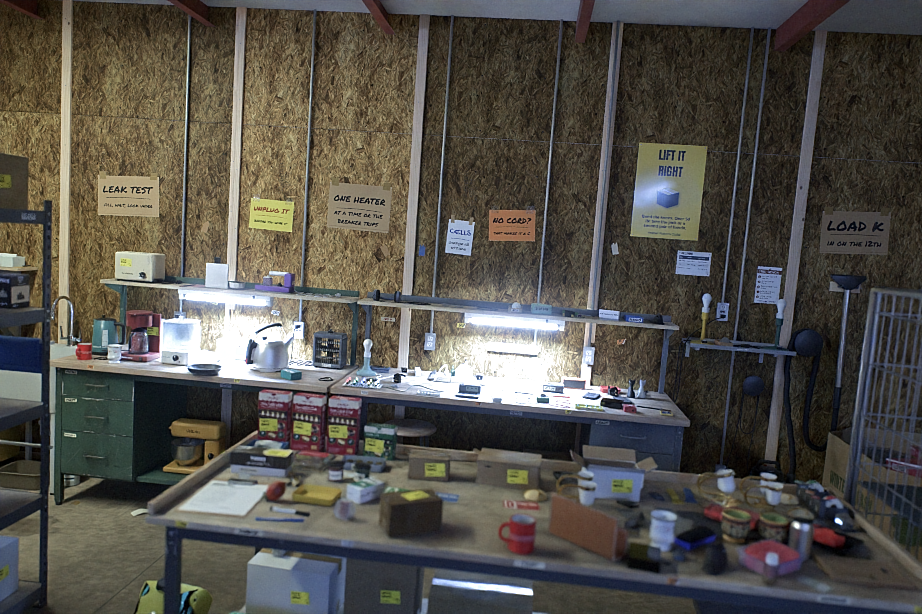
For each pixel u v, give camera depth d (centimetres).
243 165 480.7
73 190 495.3
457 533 227.3
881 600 202.1
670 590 213.0
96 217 495.3
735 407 461.1
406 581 276.3
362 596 279.2
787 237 447.8
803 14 391.7
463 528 231.5
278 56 471.2
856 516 260.4
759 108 440.1
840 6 355.1
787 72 438.6
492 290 470.7
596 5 417.7
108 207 493.2
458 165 465.4
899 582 210.7
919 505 256.3
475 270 470.7
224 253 487.9
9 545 310.7
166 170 486.8
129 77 483.4
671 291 458.5
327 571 280.0
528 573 217.1
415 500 224.1
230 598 342.9
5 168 286.3
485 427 480.0
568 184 459.0
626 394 445.9
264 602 282.6
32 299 506.3
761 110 439.7
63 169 492.6
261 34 471.0
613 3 412.2
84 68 486.1
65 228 496.5
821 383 453.9
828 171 441.5
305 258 482.2
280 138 476.3
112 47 482.7
